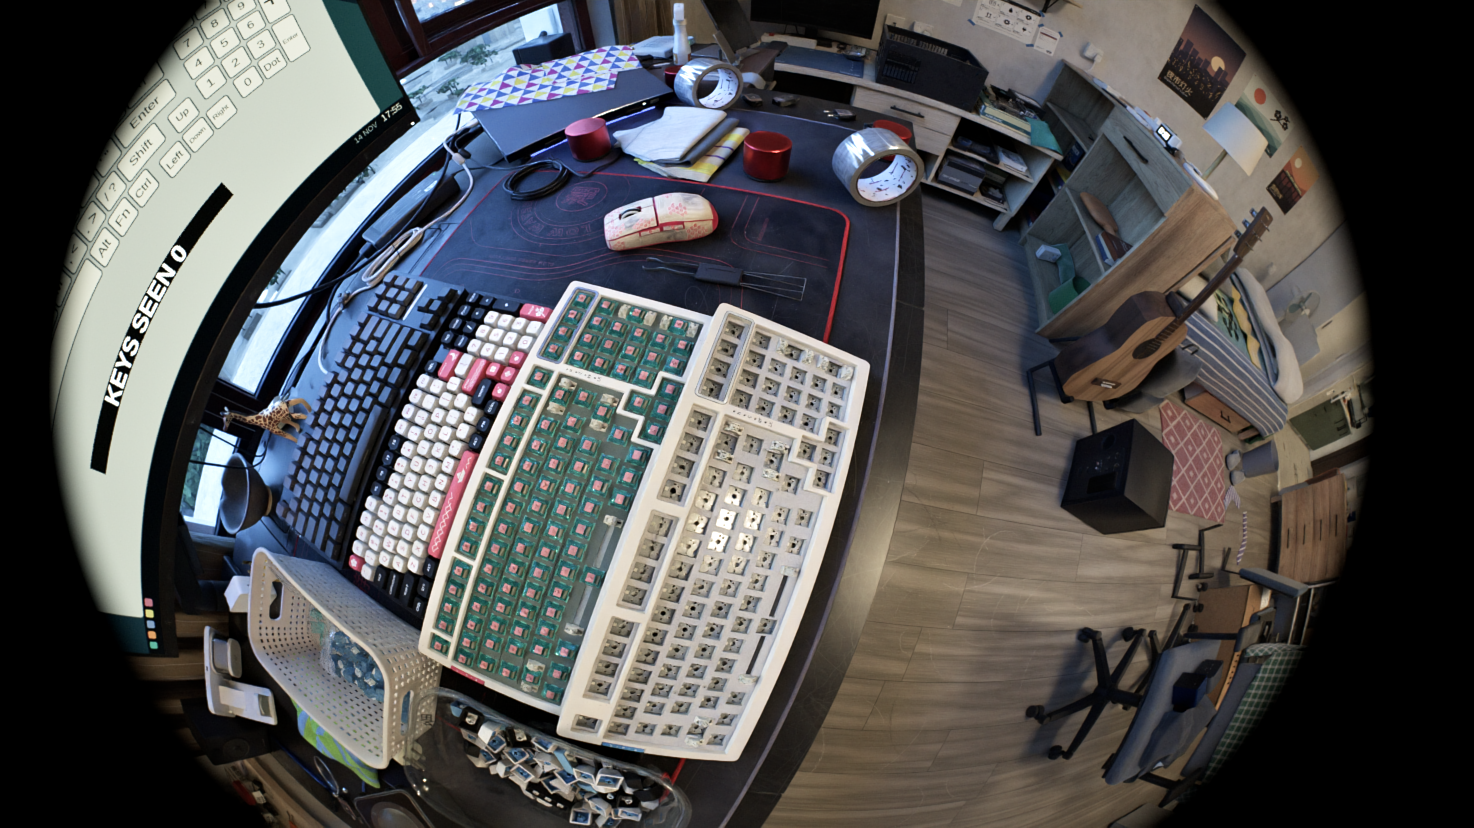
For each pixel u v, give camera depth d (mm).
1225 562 676
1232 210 701
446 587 241
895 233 429
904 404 345
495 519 267
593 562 266
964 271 1334
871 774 647
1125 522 759
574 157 491
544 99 495
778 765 212
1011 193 1309
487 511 265
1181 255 564
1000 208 1314
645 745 193
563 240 423
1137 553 843
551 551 260
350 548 265
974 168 1205
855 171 385
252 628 146
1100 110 863
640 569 250
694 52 798
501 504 272
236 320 173
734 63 712
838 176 431
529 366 311
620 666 218
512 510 266
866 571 287
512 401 299
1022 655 768
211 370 154
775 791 198
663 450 268
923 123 1094
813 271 397
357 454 288
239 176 123
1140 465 714
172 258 87
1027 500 979
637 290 389
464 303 383
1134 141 556
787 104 565
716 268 389
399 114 257
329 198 231
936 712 726
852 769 664
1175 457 971
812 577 264
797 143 508
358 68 173
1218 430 993
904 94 999
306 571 212
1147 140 496
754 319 317
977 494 1000
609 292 343
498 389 318
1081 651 728
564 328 325
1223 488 859
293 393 359
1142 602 751
